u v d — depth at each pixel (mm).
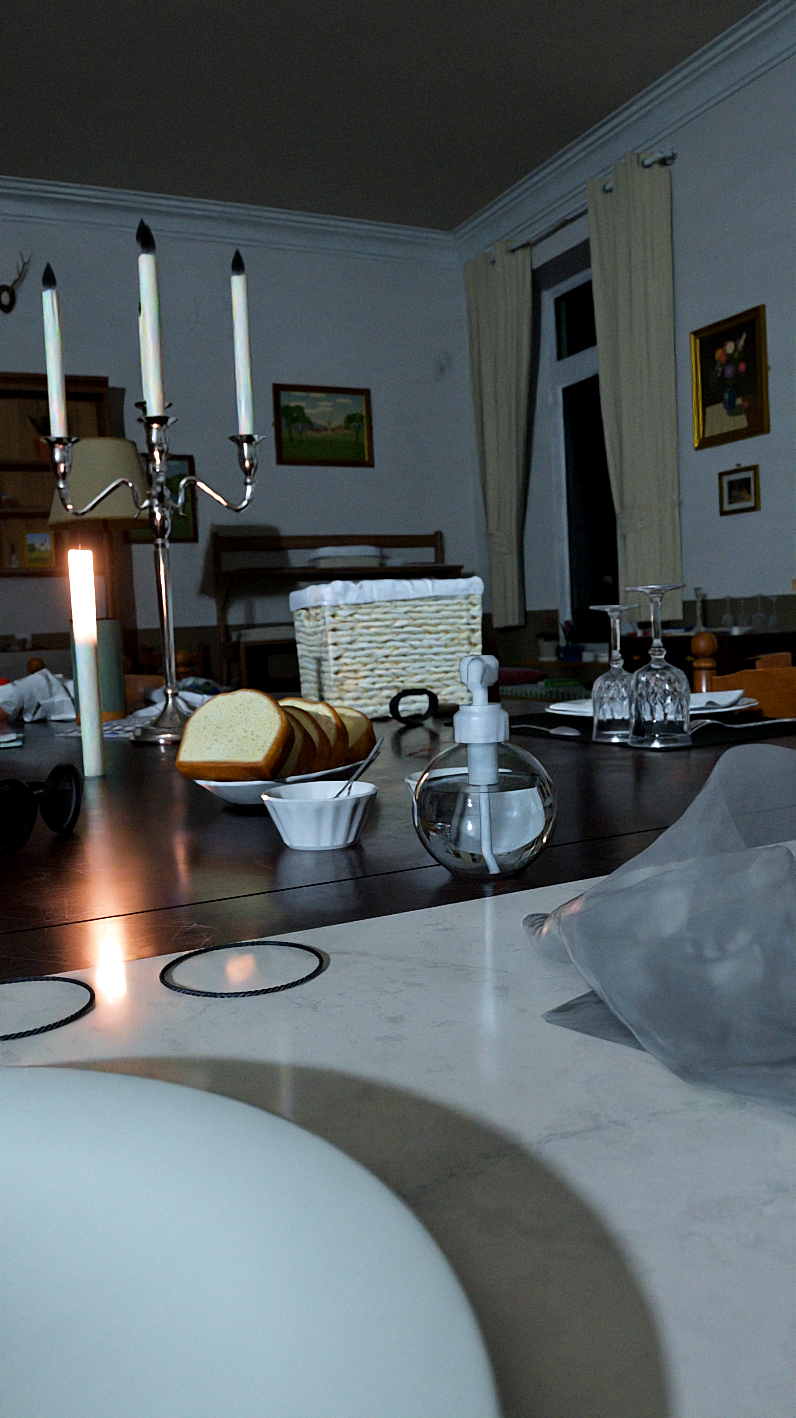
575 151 5352
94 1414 168
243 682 5752
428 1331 164
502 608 6254
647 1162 260
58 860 670
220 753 794
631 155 4868
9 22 3977
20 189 5429
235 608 6185
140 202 5702
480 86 4696
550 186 5678
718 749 1052
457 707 1611
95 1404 171
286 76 4526
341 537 6415
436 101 4819
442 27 4197
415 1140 278
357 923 488
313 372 6323
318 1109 299
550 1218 238
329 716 911
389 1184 256
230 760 786
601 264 5177
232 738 801
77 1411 170
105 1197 224
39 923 520
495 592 6303
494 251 5990
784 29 4143
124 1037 360
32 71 4350
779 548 4510
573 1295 209
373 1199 205
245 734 800
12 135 4908
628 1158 263
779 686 1475
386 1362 158
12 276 5545
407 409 6610
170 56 4307
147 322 1255
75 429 5718
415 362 6619
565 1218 237
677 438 5007
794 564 4441
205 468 6063
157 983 416
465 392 6786
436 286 6657
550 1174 257
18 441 5591
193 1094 256
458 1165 264
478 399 6321
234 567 6169
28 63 4285
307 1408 153
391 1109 297
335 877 590
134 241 5817
